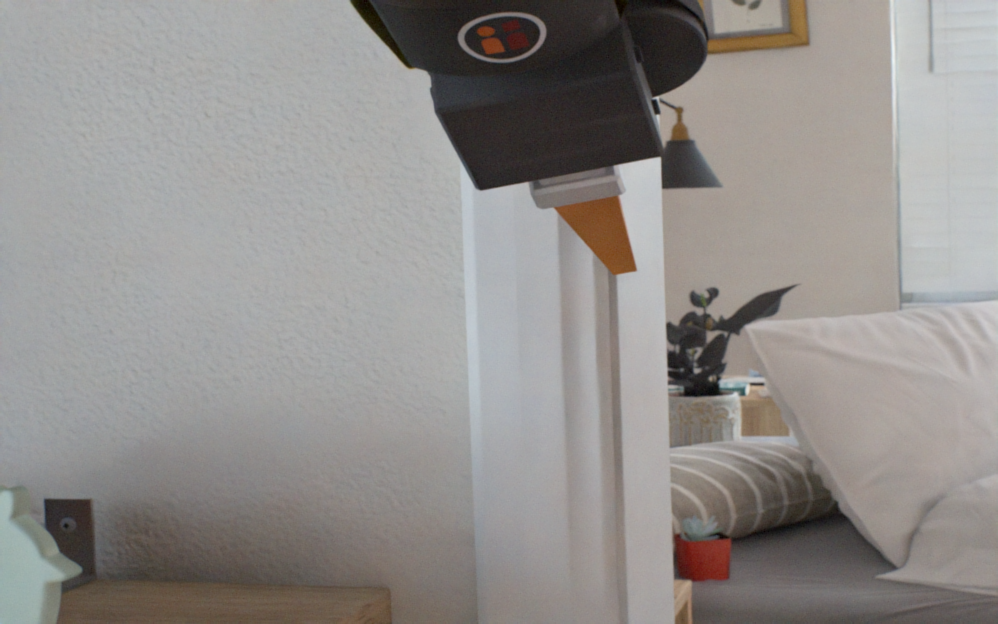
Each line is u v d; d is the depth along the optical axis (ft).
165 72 2.638
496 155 1.736
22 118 2.703
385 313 2.586
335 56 2.570
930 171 14.467
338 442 2.622
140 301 2.682
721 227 14.780
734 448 8.118
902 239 14.558
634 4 1.695
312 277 2.609
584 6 1.522
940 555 6.986
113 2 2.649
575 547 2.504
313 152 2.591
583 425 2.493
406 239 2.568
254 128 2.611
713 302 14.854
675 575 7.078
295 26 2.581
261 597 2.509
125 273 2.684
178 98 2.637
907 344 7.717
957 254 14.464
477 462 2.523
